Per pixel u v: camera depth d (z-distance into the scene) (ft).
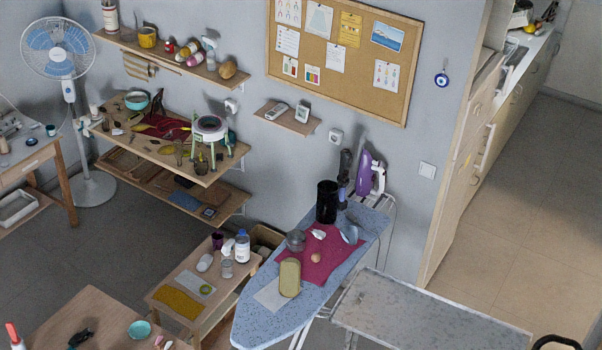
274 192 12.489
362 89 9.950
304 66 10.341
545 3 16.740
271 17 10.178
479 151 13.031
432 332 8.476
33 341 8.277
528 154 16.613
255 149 12.126
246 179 12.748
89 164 15.435
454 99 9.204
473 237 14.131
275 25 10.220
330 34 9.731
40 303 12.158
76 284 12.563
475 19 8.395
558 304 12.755
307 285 9.037
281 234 13.071
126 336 8.415
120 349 8.256
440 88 9.235
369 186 10.507
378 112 10.017
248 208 13.213
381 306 8.776
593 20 17.163
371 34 9.334
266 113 10.749
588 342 10.206
